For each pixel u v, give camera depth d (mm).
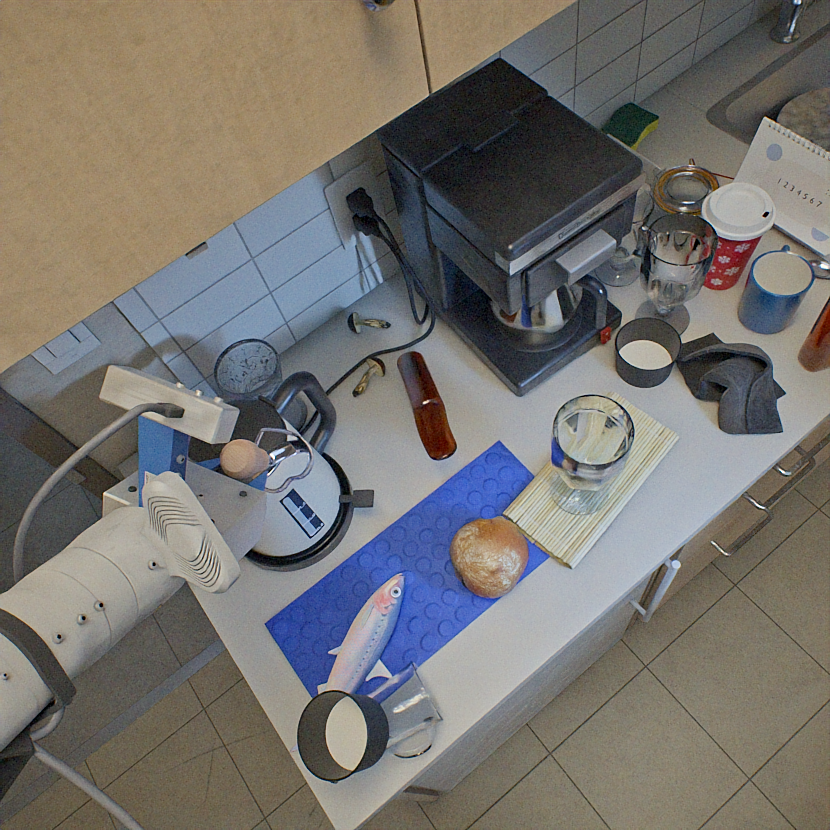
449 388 1079
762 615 1727
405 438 1049
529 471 992
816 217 1062
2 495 2207
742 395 967
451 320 1092
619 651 1735
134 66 420
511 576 886
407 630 913
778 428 964
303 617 941
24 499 2188
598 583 910
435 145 863
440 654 897
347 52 503
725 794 1565
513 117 858
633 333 1046
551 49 1071
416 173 857
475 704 864
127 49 412
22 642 386
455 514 978
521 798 1618
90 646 433
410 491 1008
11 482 2224
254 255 981
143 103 438
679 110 1285
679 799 1573
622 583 906
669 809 1567
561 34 1063
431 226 921
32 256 460
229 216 534
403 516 988
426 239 967
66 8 379
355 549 979
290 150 528
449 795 1642
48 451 983
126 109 434
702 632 1728
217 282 973
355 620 898
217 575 484
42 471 2227
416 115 894
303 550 955
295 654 919
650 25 1177
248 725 1779
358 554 971
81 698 1872
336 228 1044
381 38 512
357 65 515
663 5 1164
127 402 481
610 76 1202
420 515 985
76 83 407
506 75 905
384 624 890
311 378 897
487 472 1001
